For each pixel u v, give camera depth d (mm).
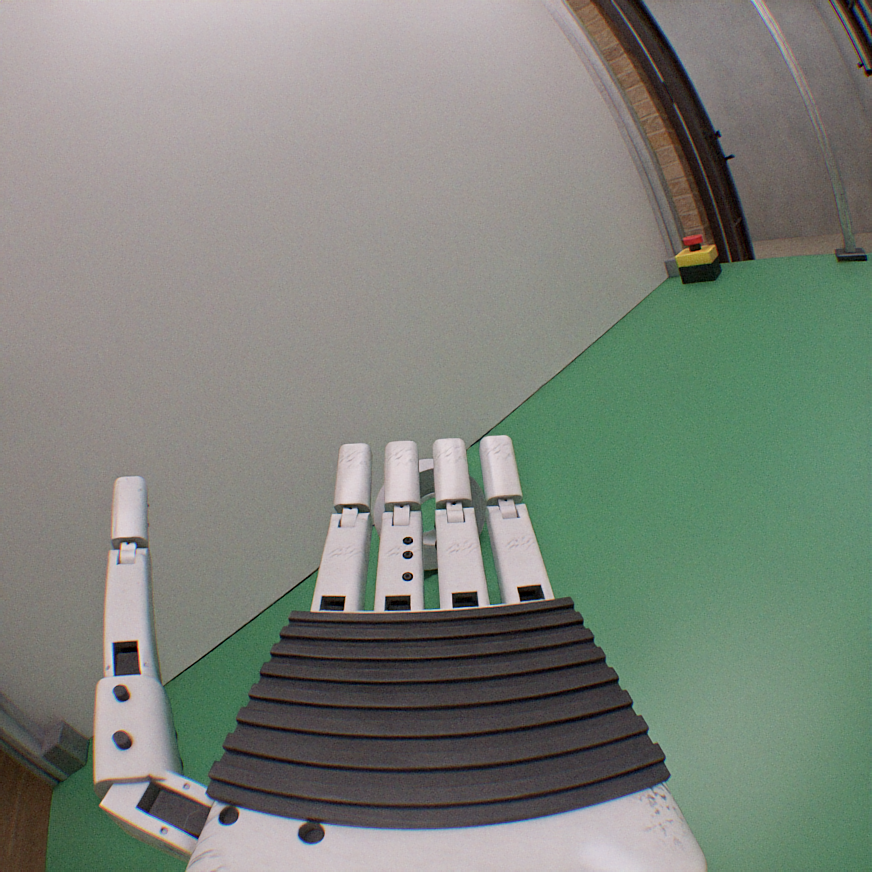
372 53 272
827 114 1570
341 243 294
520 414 404
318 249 284
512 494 143
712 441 225
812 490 144
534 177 415
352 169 288
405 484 146
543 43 416
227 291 247
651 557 177
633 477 239
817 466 152
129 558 91
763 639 105
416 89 308
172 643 234
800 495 147
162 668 227
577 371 437
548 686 59
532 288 423
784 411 204
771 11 1112
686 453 230
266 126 236
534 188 415
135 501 105
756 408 225
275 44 215
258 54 210
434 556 242
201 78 189
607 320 517
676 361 346
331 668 66
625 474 245
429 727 51
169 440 234
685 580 154
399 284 329
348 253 299
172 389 233
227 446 261
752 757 68
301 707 56
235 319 254
